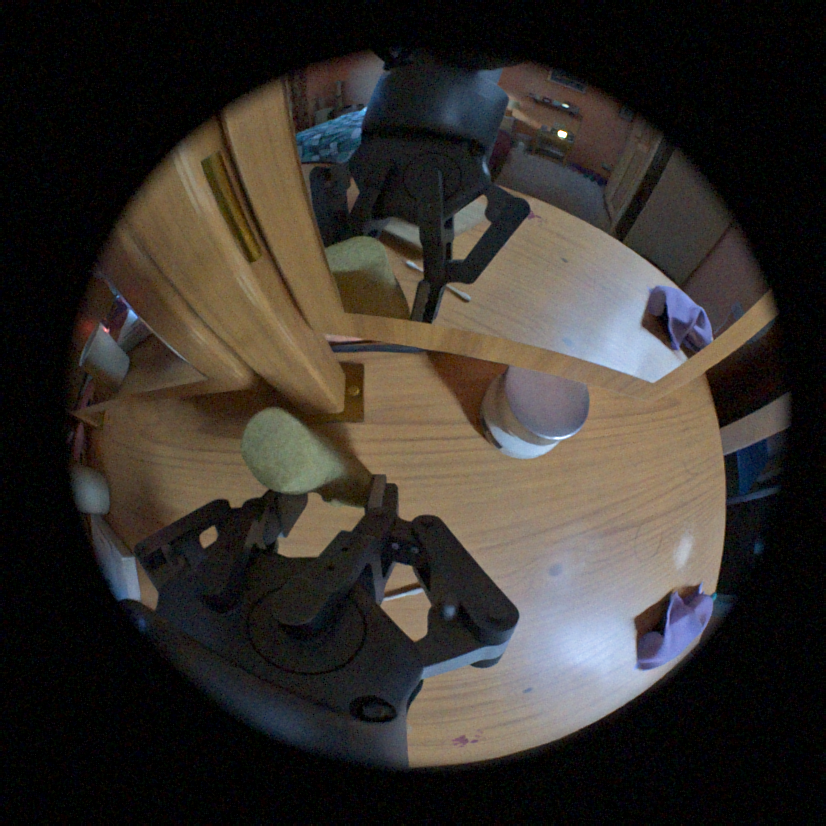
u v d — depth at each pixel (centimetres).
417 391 19.9
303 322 11.0
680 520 16.9
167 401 18.5
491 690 12.3
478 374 20.5
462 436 19.0
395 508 11.4
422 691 12.3
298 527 16.4
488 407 17.4
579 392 14.6
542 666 13.0
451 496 17.6
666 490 17.9
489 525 17.1
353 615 5.2
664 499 17.7
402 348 20.3
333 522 16.7
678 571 15.0
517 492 17.8
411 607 15.0
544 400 14.3
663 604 13.9
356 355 20.6
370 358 20.6
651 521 17.0
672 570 15.2
